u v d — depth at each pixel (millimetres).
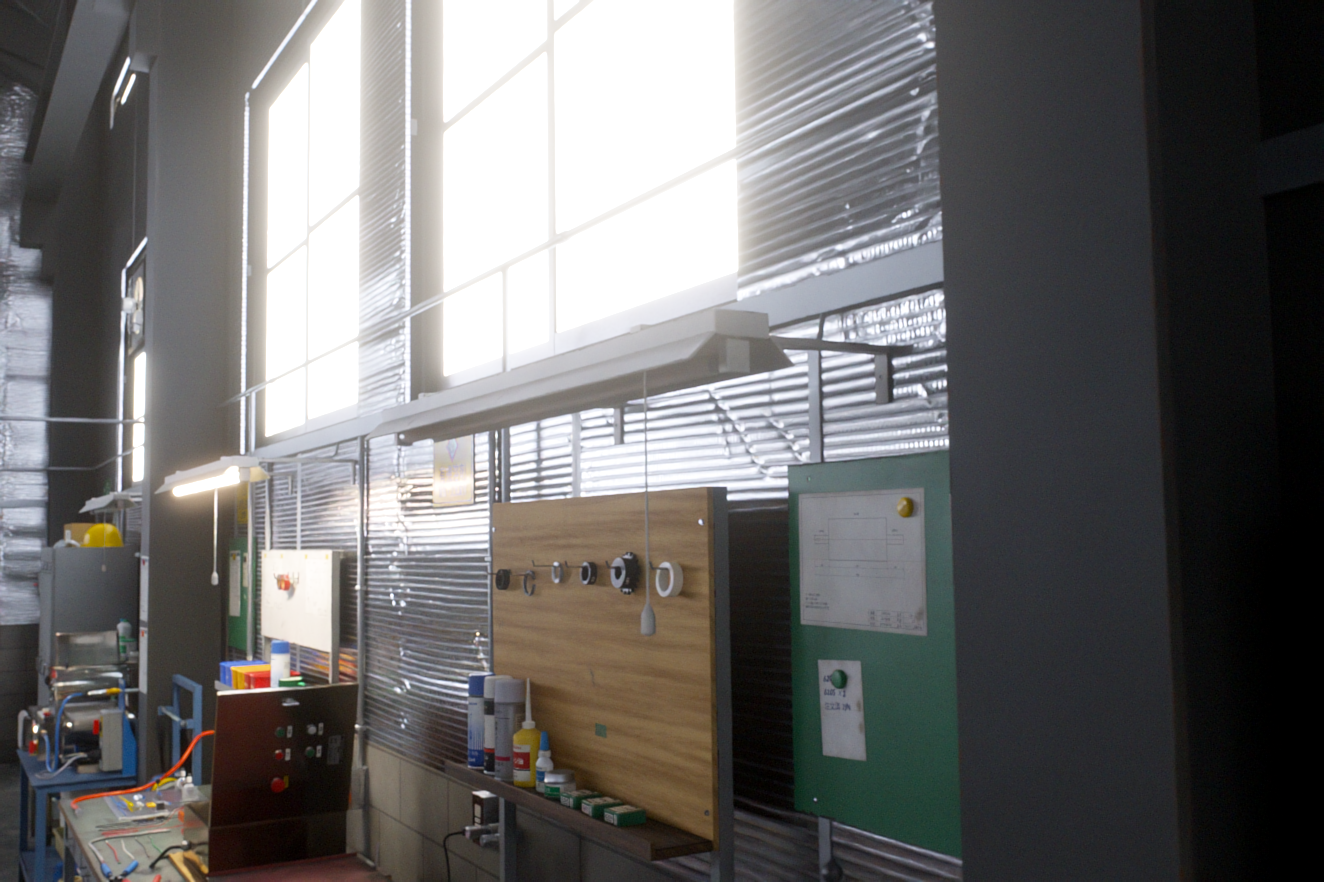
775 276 2205
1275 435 1354
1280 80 1362
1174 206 1293
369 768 4116
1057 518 1160
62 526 10885
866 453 1979
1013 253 1216
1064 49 1167
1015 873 1192
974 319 1260
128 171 9744
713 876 2128
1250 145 1370
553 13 3190
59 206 10948
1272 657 1322
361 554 4196
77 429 11004
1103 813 1106
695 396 2425
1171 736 1048
